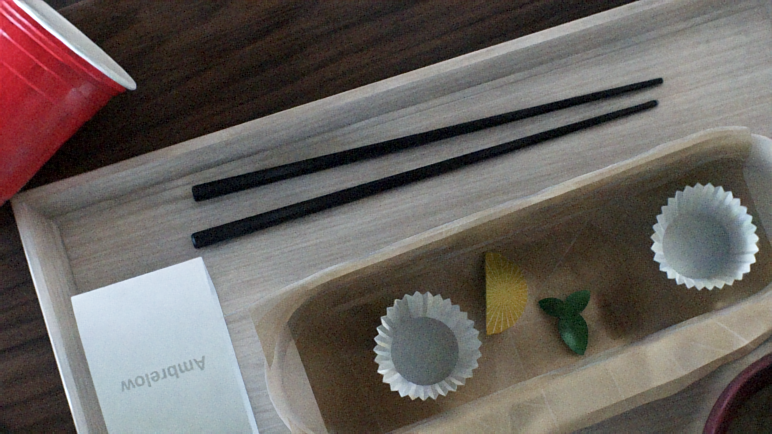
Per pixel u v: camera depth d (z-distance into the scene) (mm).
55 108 995
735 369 1039
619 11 1047
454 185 1051
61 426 1042
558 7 1069
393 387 1011
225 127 1062
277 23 1069
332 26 1068
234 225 1042
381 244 1048
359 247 1047
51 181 1058
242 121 1062
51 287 1033
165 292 983
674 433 1035
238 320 1043
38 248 1034
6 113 987
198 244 1041
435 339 1036
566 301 1036
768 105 1056
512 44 1045
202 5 1070
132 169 1038
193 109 1063
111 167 1038
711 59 1059
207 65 1066
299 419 1031
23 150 1000
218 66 1066
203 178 1053
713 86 1057
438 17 1069
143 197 1052
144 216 1050
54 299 1032
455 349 1035
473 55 1045
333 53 1066
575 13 1069
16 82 984
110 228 1049
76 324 1041
